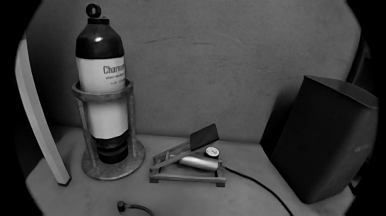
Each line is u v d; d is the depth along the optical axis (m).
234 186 0.603
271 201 0.554
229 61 0.666
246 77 0.699
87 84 0.447
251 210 0.518
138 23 0.592
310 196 0.524
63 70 0.661
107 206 0.470
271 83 0.714
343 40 0.624
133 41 0.621
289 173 0.625
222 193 0.570
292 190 0.603
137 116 0.774
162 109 0.760
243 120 0.799
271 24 0.602
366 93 0.536
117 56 0.455
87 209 0.447
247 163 0.721
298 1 0.561
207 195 0.557
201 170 0.657
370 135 0.424
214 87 0.716
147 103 0.744
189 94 0.729
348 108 0.411
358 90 0.572
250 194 0.576
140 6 0.565
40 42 0.598
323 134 0.490
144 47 0.633
